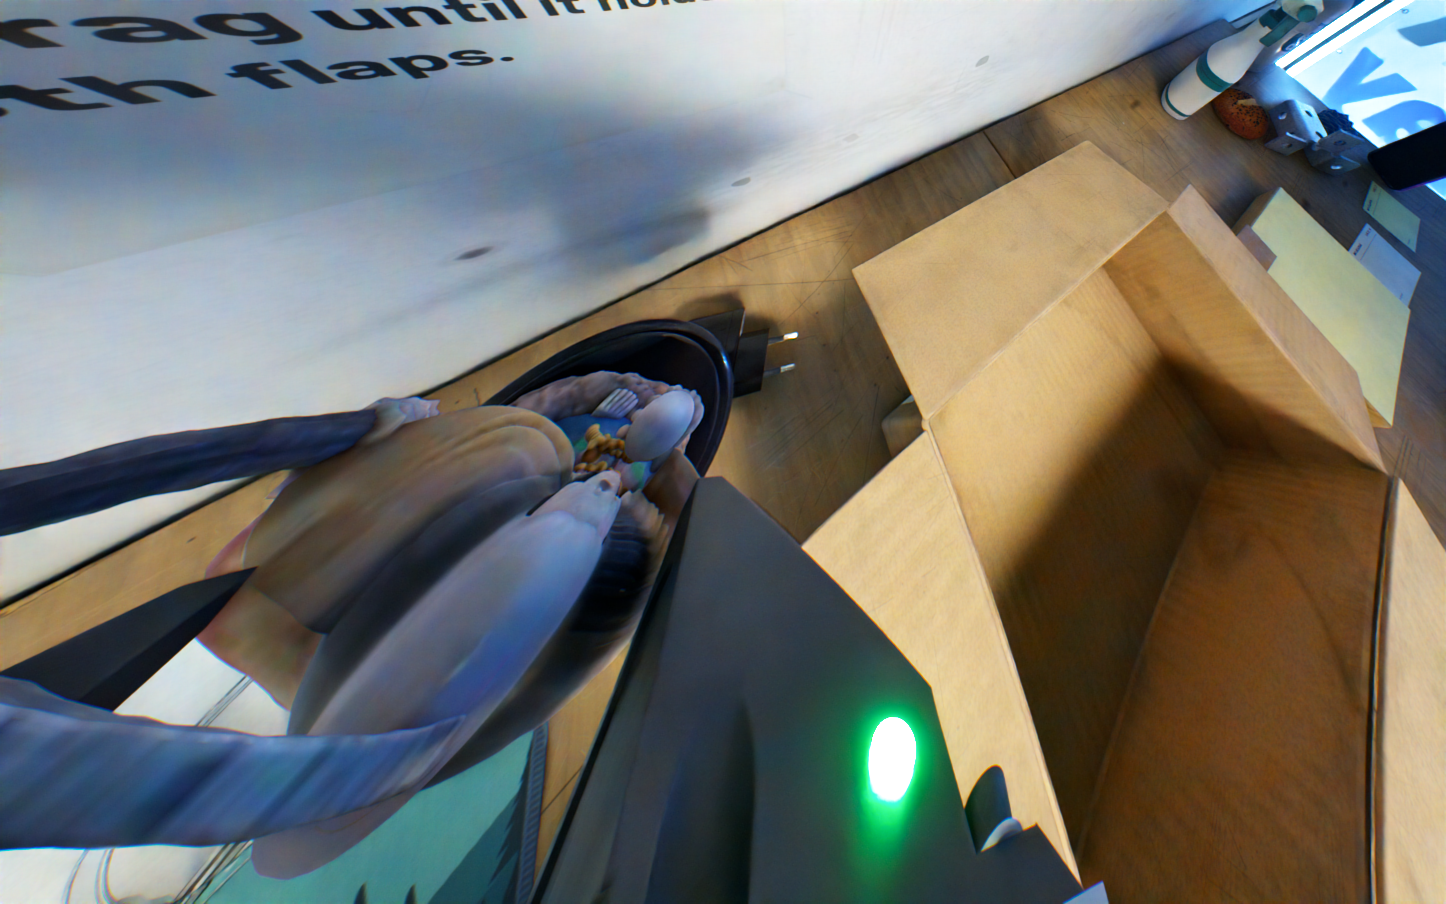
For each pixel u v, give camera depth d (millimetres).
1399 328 485
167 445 62
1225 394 356
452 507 71
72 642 61
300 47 113
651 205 236
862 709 56
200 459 64
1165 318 384
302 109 123
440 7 117
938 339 233
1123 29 533
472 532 67
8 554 202
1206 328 352
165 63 107
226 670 212
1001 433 317
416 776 52
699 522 75
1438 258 660
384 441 76
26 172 114
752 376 275
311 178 137
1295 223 534
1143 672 278
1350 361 433
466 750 62
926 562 186
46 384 155
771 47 190
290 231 149
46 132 110
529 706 66
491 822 208
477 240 189
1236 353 337
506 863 206
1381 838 196
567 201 198
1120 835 238
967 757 169
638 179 212
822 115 265
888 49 250
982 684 175
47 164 114
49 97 106
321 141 130
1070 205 331
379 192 149
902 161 427
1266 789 217
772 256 336
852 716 55
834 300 333
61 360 151
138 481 61
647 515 81
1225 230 397
